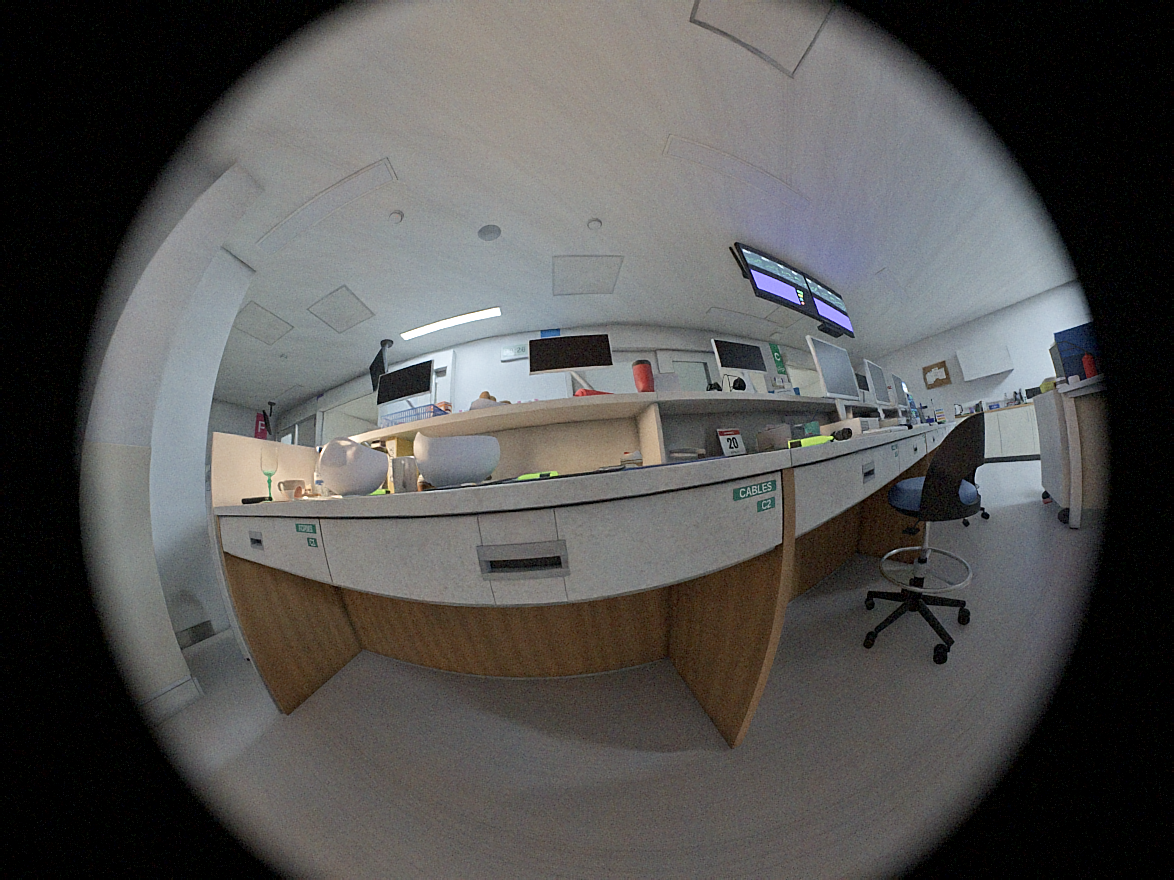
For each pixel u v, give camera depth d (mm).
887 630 354
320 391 2476
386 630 721
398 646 721
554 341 1457
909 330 1577
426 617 760
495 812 157
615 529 305
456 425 865
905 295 1003
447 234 1159
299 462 607
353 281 1112
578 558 298
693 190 967
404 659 717
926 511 278
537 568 299
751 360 1608
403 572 270
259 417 1797
